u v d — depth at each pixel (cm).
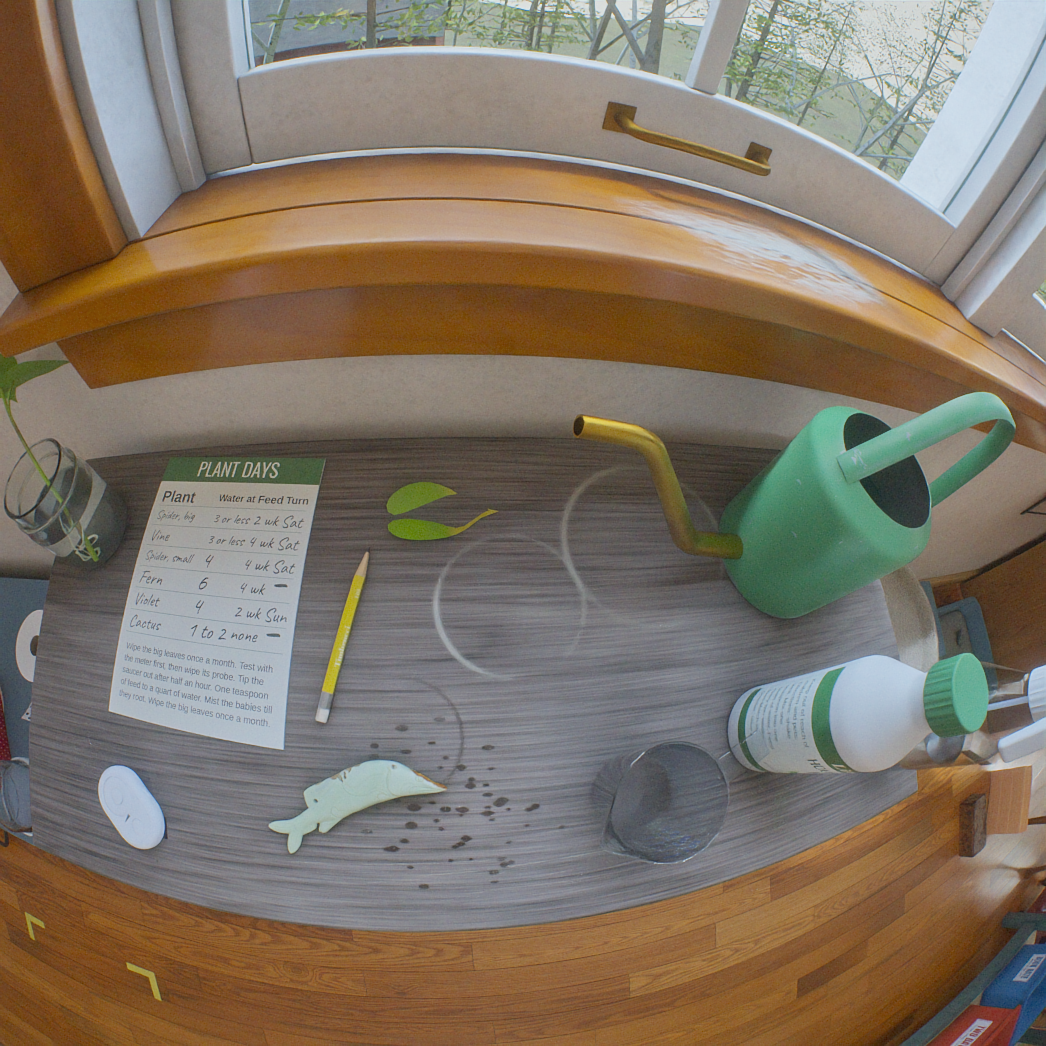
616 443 15.8
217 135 16.9
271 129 17.8
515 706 25.9
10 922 39.9
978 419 15.2
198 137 16.5
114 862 16.8
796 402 34.8
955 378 23.4
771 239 21.8
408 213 17.4
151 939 58.1
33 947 39.5
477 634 27.5
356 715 24.5
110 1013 39.1
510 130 20.6
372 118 18.8
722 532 31.8
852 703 16.4
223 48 11.8
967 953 62.9
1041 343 30.3
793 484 23.6
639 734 25.9
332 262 16.5
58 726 19.7
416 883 20.6
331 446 31.9
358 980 66.3
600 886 21.6
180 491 28.6
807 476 22.3
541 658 27.4
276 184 18.6
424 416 34.6
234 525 28.2
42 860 56.9
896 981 64.0
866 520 19.8
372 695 25.1
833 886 83.6
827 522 21.5
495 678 26.5
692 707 27.0
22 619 45.8
